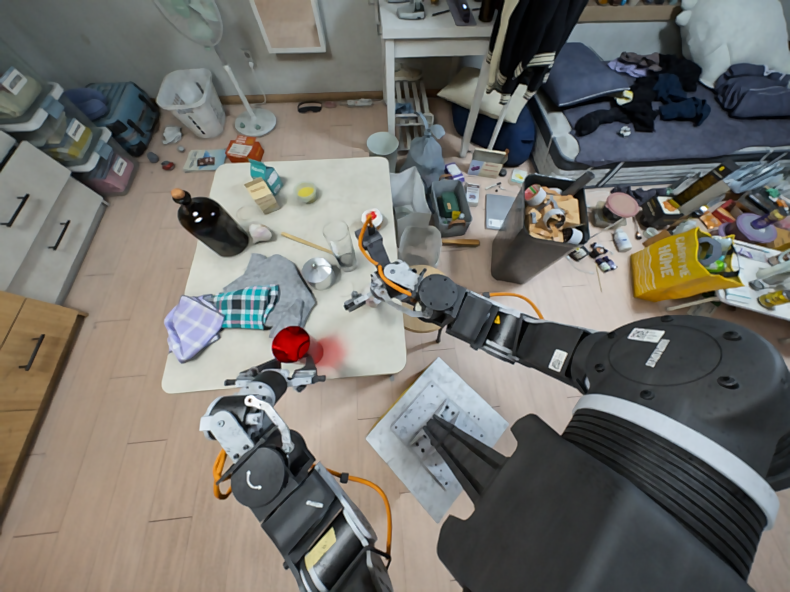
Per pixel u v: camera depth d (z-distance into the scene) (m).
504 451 1.192
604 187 1.829
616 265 1.549
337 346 0.651
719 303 1.500
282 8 1.545
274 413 0.321
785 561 1.061
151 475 1.128
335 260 0.747
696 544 0.112
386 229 0.792
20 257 1.216
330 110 2.101
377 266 0.409
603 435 0.168
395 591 1.001
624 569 0.106
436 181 1.630
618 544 0.110
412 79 1.859
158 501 1.093
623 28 1.880
